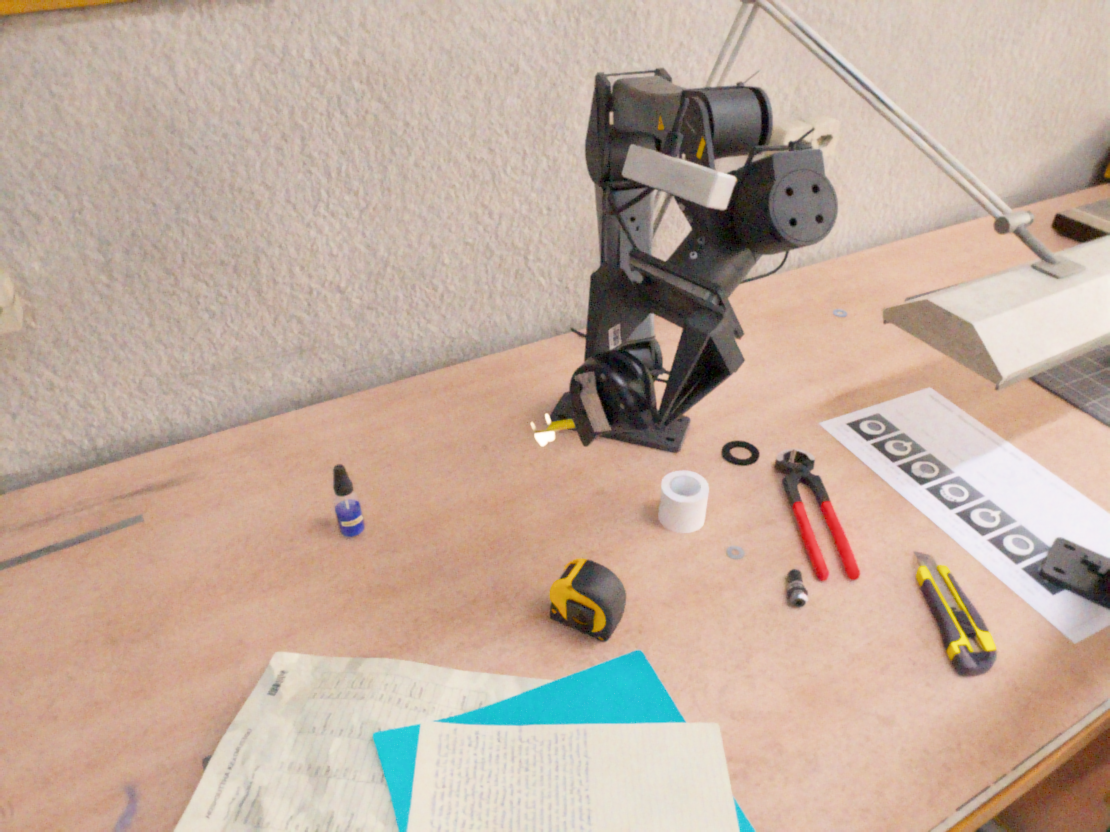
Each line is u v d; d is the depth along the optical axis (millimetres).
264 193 1015
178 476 1020
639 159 606
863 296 1415
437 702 745
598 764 700
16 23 796
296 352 1158
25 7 780
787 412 1131
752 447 1060
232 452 1060
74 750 708
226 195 993
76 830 649
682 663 789
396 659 784
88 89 860
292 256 1078
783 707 748
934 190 1681
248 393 1155
